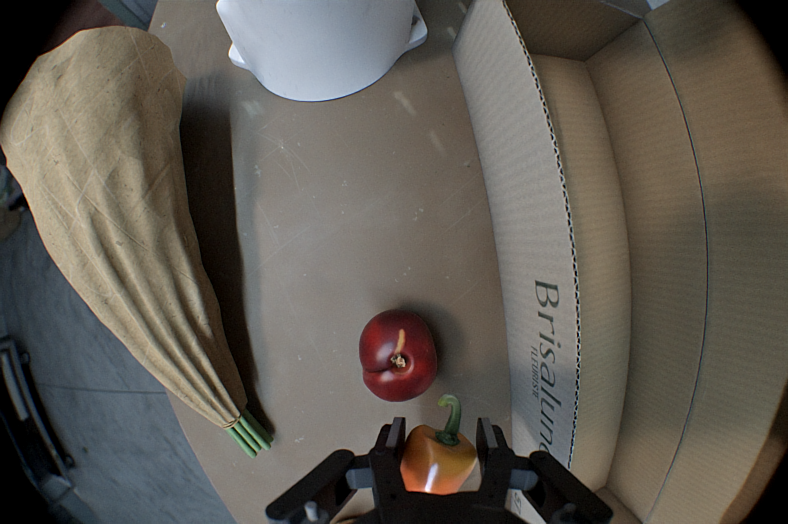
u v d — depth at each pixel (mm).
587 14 147
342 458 124
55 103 60
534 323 192
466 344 248
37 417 768
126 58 87
